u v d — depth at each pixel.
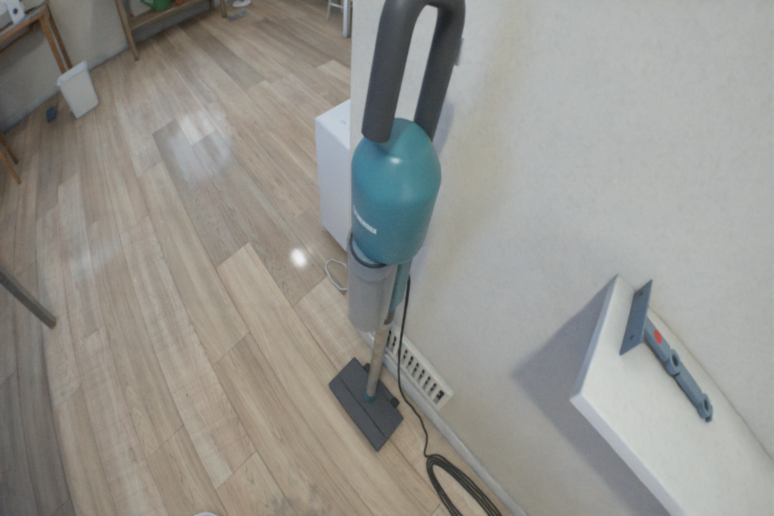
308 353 1.127
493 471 0.857
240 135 1.740
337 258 1.351
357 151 0.316
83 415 0.869
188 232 1.355
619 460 0.432
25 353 0.922
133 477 0.809
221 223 1.397
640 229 0.282
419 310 0.762
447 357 0.760
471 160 0.441
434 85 0.285
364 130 0.258
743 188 0.173
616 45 0.226
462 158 0.452
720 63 0.155
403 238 0.333
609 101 0.256
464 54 0.366
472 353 0.665
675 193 0.234
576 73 0.271
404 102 0.488
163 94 1.977
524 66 0.314
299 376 1.080
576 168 0.319
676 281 0.264
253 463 0.911
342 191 1.107
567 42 0.263
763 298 0.179
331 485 0.905
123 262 1.234
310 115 1.876
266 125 1.801
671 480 0.198
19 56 1.608
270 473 0.903
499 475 0.838
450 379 0.800
